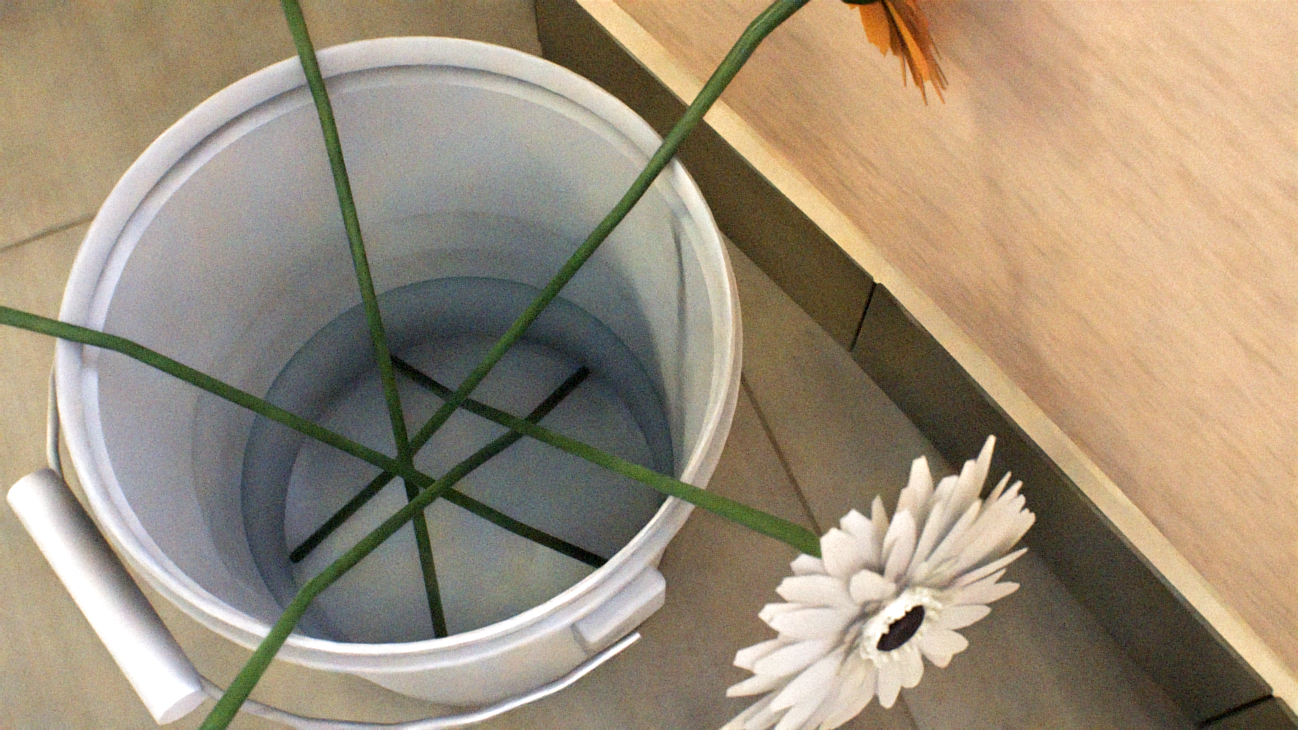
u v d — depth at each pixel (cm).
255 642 41.2
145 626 43.8
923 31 40.4
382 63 48.3
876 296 60.9
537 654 49.3
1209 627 55.0
